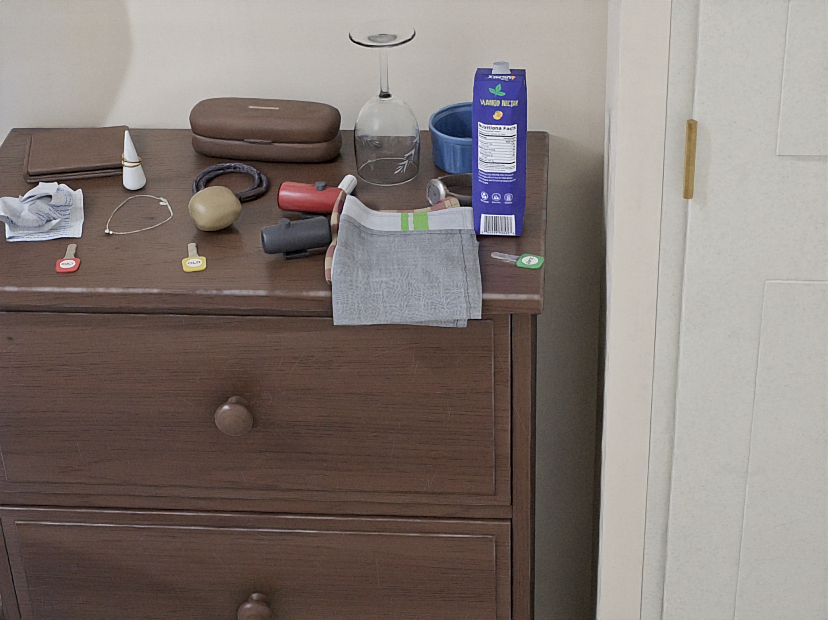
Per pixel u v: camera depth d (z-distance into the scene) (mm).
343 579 1814
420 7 1829
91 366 1694
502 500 1743
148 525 1799
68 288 1626
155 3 1852
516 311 1595
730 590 1671
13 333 1681
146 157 1849
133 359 1685
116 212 1747
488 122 1619
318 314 1643
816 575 1647
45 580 1851
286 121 1799
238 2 1844
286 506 1776
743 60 1378
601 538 1725
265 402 1699
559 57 1846
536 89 1869
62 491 1786
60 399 1719
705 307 1503
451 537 1771
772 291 1484
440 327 1635
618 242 1502
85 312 1663
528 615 1827
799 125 1399
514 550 1781
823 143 1406
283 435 1719
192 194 1774
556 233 1962
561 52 1843
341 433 1712
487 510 1757
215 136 1820
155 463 1752
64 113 1933
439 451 1713
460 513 1762
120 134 1862
